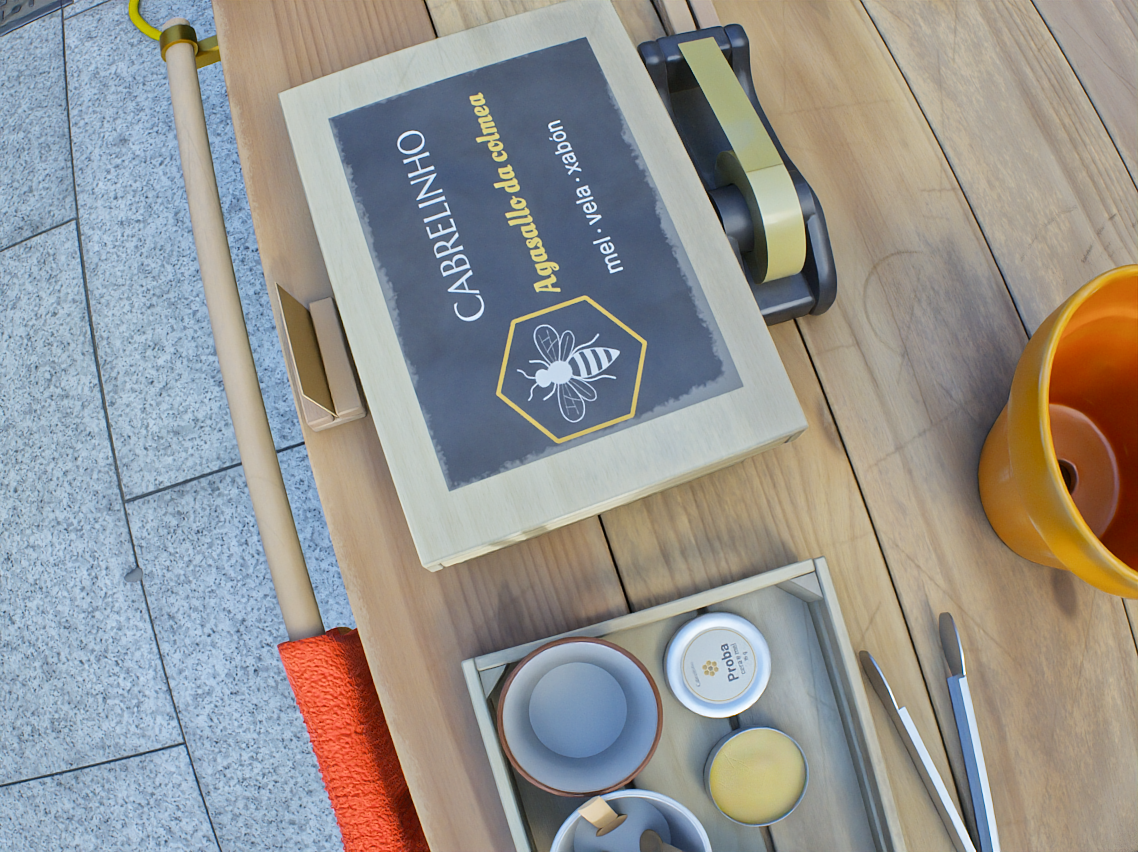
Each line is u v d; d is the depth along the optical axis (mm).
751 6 535
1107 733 439
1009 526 429
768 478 472
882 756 403
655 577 461
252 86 524
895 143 514
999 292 494
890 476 472
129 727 1206
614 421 384
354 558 463
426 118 416
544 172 409
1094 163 514
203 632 1238
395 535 466
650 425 384
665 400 386
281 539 555
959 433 476
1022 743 439
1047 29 537
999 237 502
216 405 1308
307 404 463
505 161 410
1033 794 433
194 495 1280
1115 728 439
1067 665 448
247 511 1275
